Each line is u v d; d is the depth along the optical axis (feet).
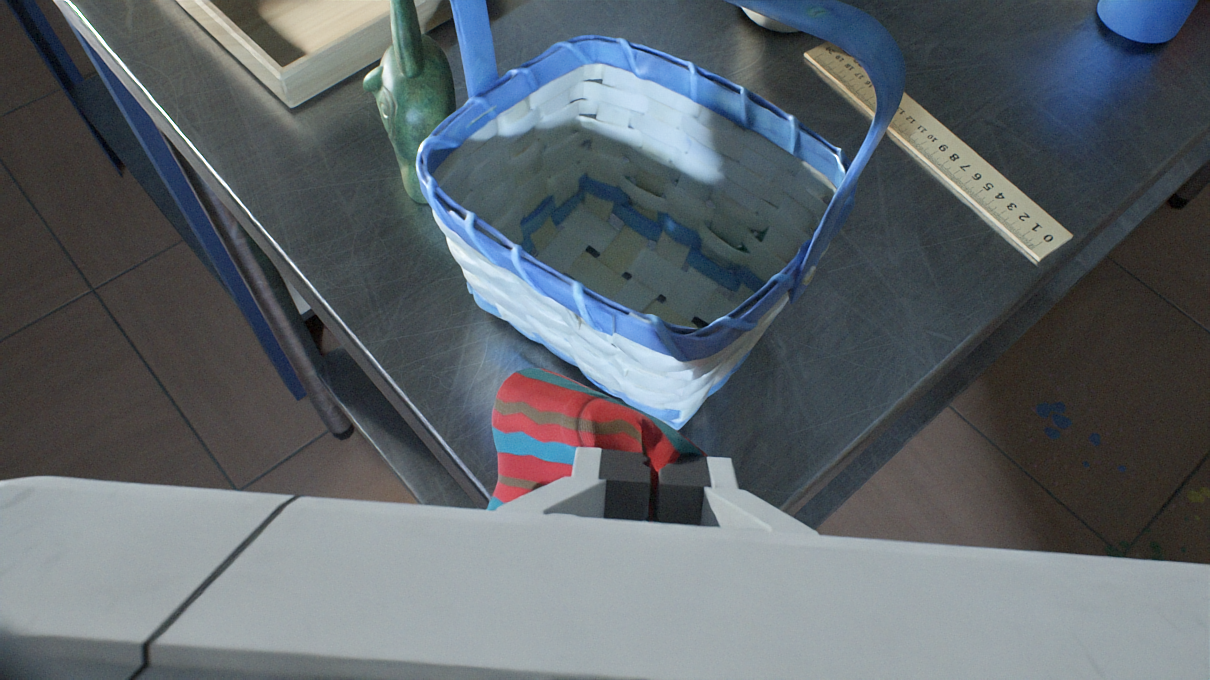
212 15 1.926
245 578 0.353
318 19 2.033
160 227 4.949
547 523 0.414
